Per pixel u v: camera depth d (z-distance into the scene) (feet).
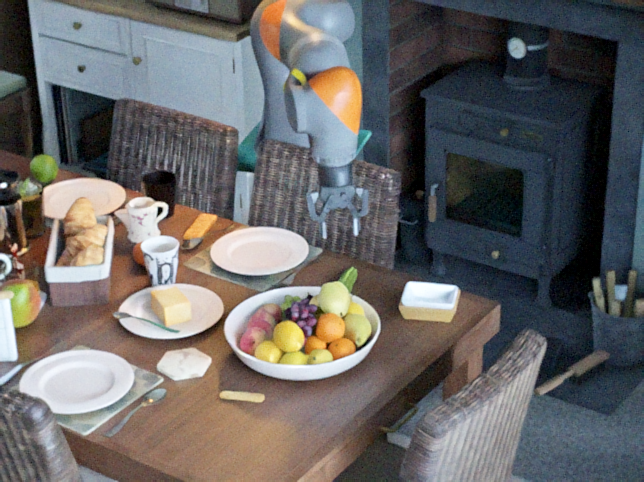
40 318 11.003
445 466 9.136
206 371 10.319
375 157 16.346
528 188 15.145
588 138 15.453
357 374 10.239
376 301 11.101
